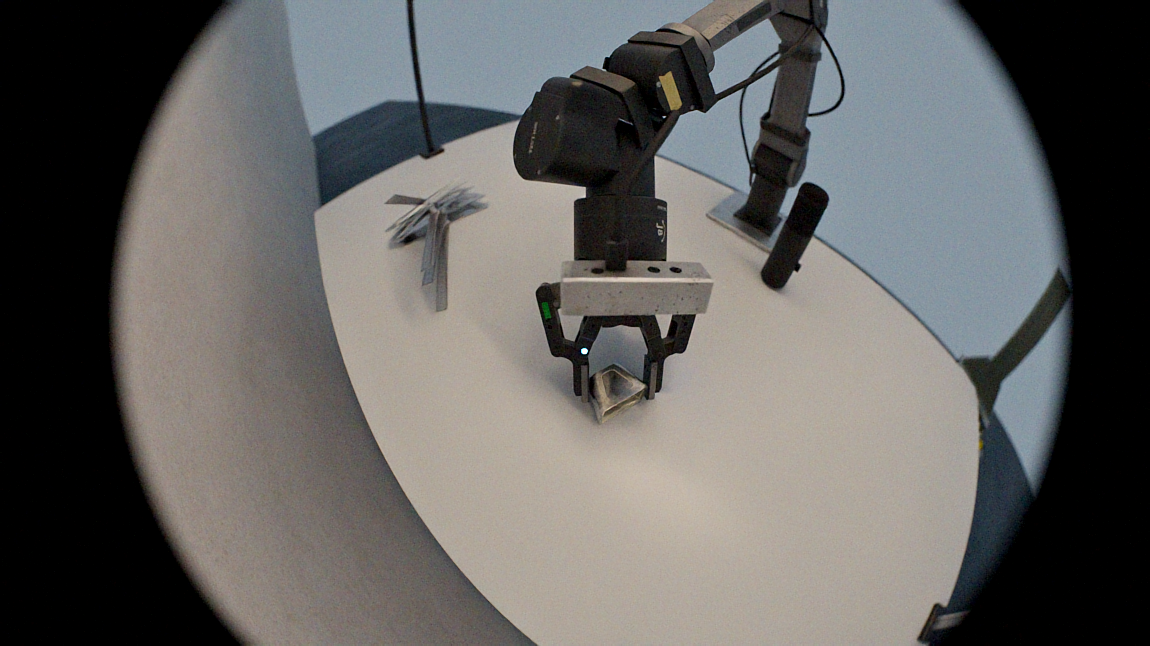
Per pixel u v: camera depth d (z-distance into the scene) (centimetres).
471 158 64.8
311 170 219.8
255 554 7.7
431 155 67.2
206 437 9.9
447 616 28.2
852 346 32.7
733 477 23.3
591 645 13.7
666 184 56.8
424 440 24.5
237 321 25.8
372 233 45.5
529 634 14.1
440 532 19.2
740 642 12.5
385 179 60.8
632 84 16.8
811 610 12.9
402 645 14.7
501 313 34.6
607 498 22.5
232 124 27.7
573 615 15.6
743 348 32.5
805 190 28.1
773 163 39.0
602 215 20.8
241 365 23.1
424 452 23.8
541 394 28.5
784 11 15.5
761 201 44.2
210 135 16.7
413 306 34.8
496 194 52.3
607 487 23.1
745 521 20.5
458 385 28.6
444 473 22.8
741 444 25.3
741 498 21.9
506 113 350.0
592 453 25.1
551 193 52.4
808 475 22.5
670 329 27.2
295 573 11.1
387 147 294.9
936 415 23.8
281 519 15.3
